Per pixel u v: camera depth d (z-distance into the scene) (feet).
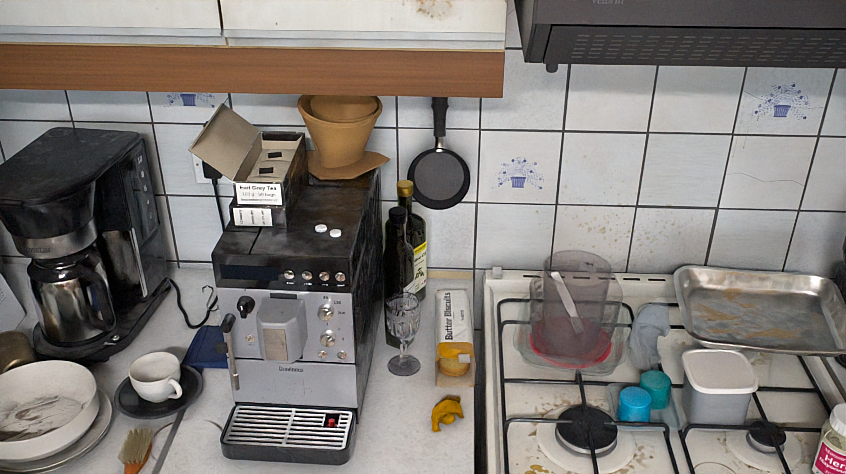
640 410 4.261
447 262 5.560
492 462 4.072
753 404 4.504
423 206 5.349
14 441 3.890
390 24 3.685
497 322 5.128
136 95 5.052
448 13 3.646
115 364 4.802
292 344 3.825
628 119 4.971
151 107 5.088
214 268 3.873
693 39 3.132
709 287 4.811
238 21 3.712
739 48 3.192
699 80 4.825
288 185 4.041
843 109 4.871
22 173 4.407
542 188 5.239
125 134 4.853
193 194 5.390
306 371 4.159
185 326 5.118
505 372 4.735
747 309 4.670
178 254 5.637
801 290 4.756
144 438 4.145
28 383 4.418
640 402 4.275
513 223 5.380
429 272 5.596
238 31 3.736
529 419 4.231
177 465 4.125
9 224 4.302
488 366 4.705
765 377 4.697
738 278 4.778
